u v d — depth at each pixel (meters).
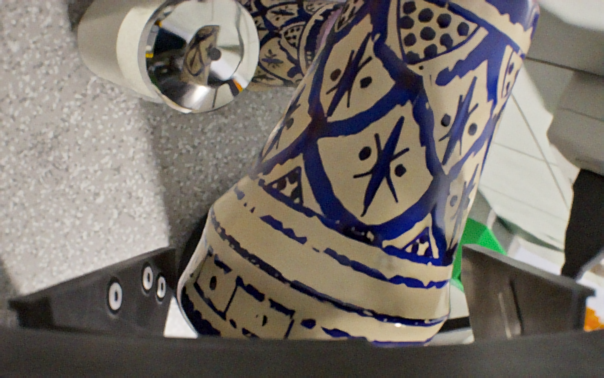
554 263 0.737
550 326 0.080
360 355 0.054
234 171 0.389
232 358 0.053
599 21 0.187
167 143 0.346
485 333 0.118
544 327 0.082
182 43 0.190
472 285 0.132
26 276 0.309
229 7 0.200
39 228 0.306
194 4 0.190
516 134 0.375
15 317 0.312
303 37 0.254
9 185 0.283
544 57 0.247
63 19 0.269
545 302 0.083
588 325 0.560
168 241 0.374
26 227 0.299
